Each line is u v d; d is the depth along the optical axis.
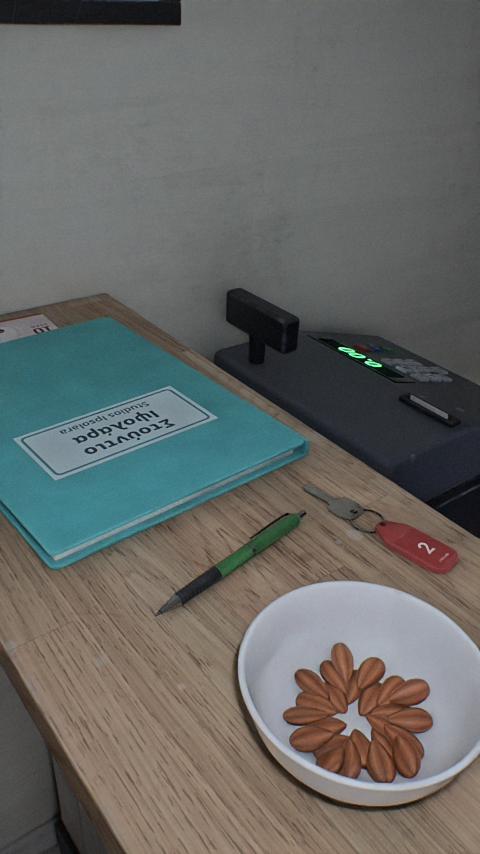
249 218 0.974
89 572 0.466
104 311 0.830
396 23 0.978
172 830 0.327
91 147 0.798
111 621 0.432
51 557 0.473
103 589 0.454
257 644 0.363
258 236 0.997
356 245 1.123
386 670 0.385
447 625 0.370
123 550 0.486
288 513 0.512
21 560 0.473
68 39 0.734
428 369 1.025
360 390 0.893
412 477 0.795
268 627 0.372
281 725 0.353
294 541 0.500
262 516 0.522
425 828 0.333
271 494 0.545
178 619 0.435
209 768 0.354
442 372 1.037
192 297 0.975
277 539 0.497
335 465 0.582
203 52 0.828
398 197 1.133
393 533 0.504
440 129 1.122
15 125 0.739
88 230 0.840
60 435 0.576
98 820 0.345
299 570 0.476
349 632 0.395
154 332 0.787
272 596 0.455
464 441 0.831
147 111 0.819
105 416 0.603
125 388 0.646
